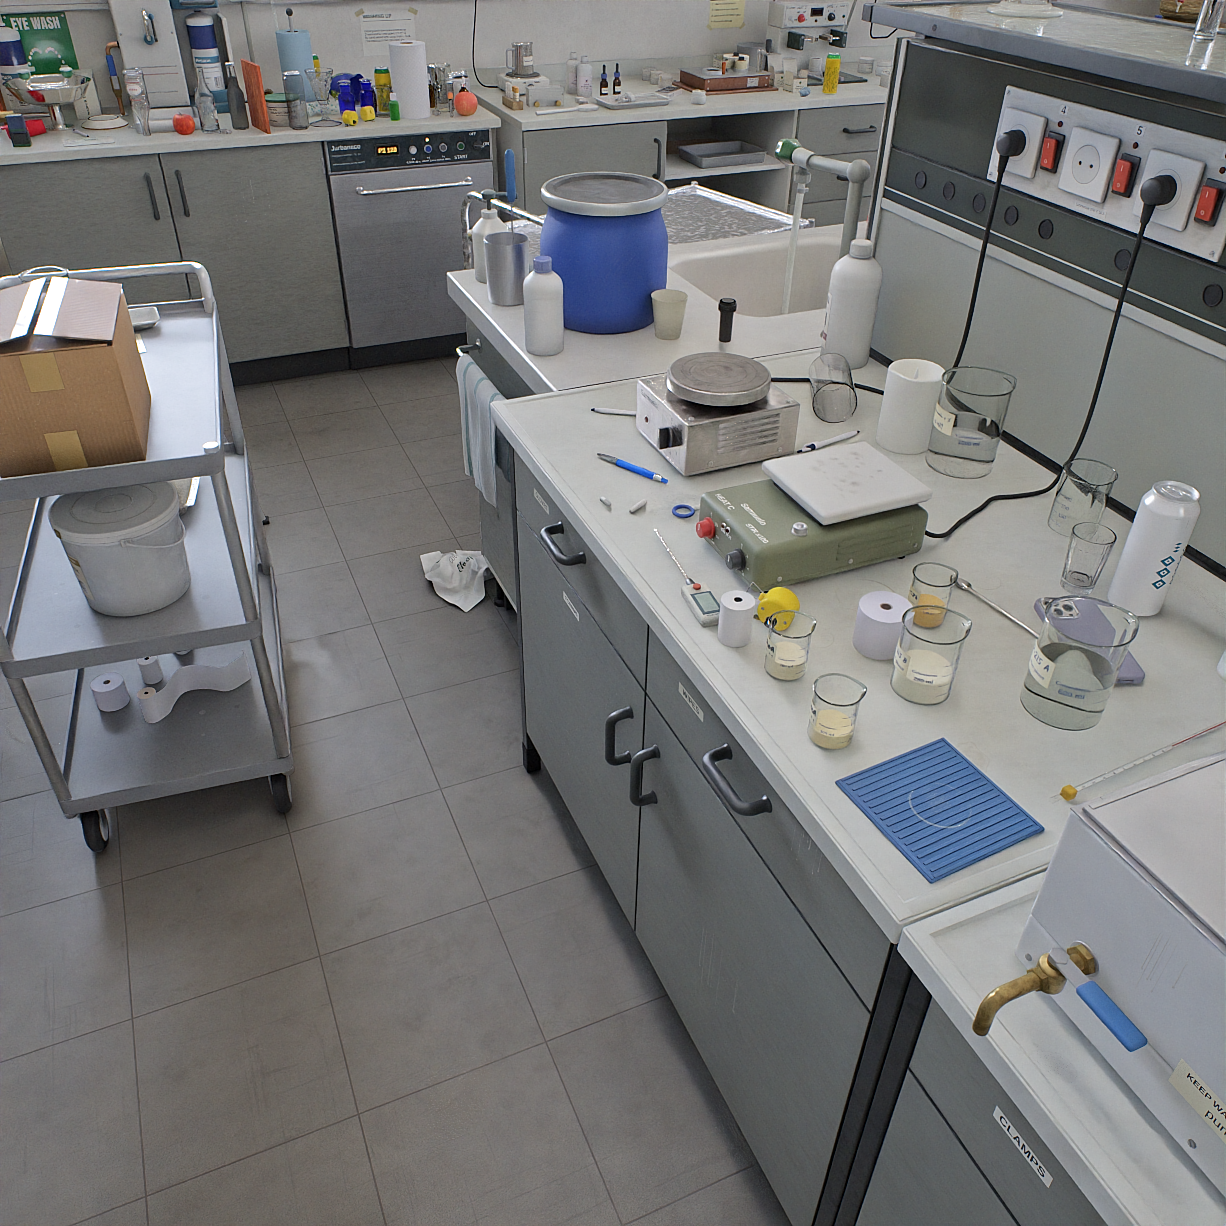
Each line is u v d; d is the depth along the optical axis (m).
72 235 3.421
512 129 3.820
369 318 3.958
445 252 3.936
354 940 1.995
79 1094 1.743
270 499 3.319
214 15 3.713
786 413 1.628
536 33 4.252
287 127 3.560
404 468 3.496
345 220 3.728
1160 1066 0.782
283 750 2.136
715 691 1.221
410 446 3.624
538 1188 1.632
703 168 4.148
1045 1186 0.892
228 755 2.178
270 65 3.937
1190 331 1.384
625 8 4.337
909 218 1.838
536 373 1.957
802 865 1.182
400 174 3.717
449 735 2.456
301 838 2.196
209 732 2.233
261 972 1.935
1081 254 1.519
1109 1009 0.769
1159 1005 0.769
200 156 3.444
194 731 2.235
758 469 1.656
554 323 1.973
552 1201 1.617
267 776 2.340
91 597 1.966
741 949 1.410
